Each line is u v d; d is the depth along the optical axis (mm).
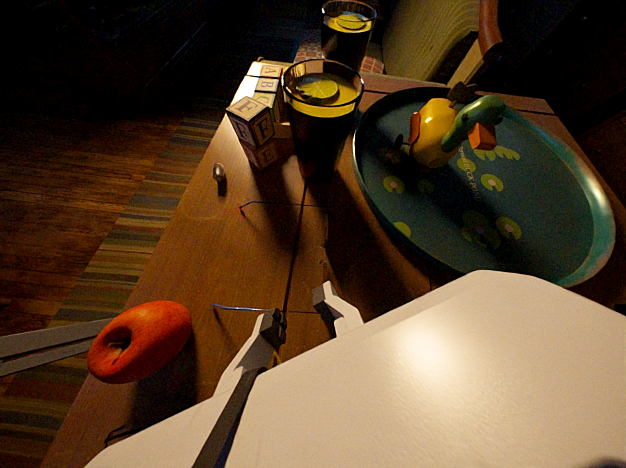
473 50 487
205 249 210
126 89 1246
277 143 290
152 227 982
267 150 243
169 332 140
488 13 451
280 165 271
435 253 220
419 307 57
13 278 841
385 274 210
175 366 163
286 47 1934
